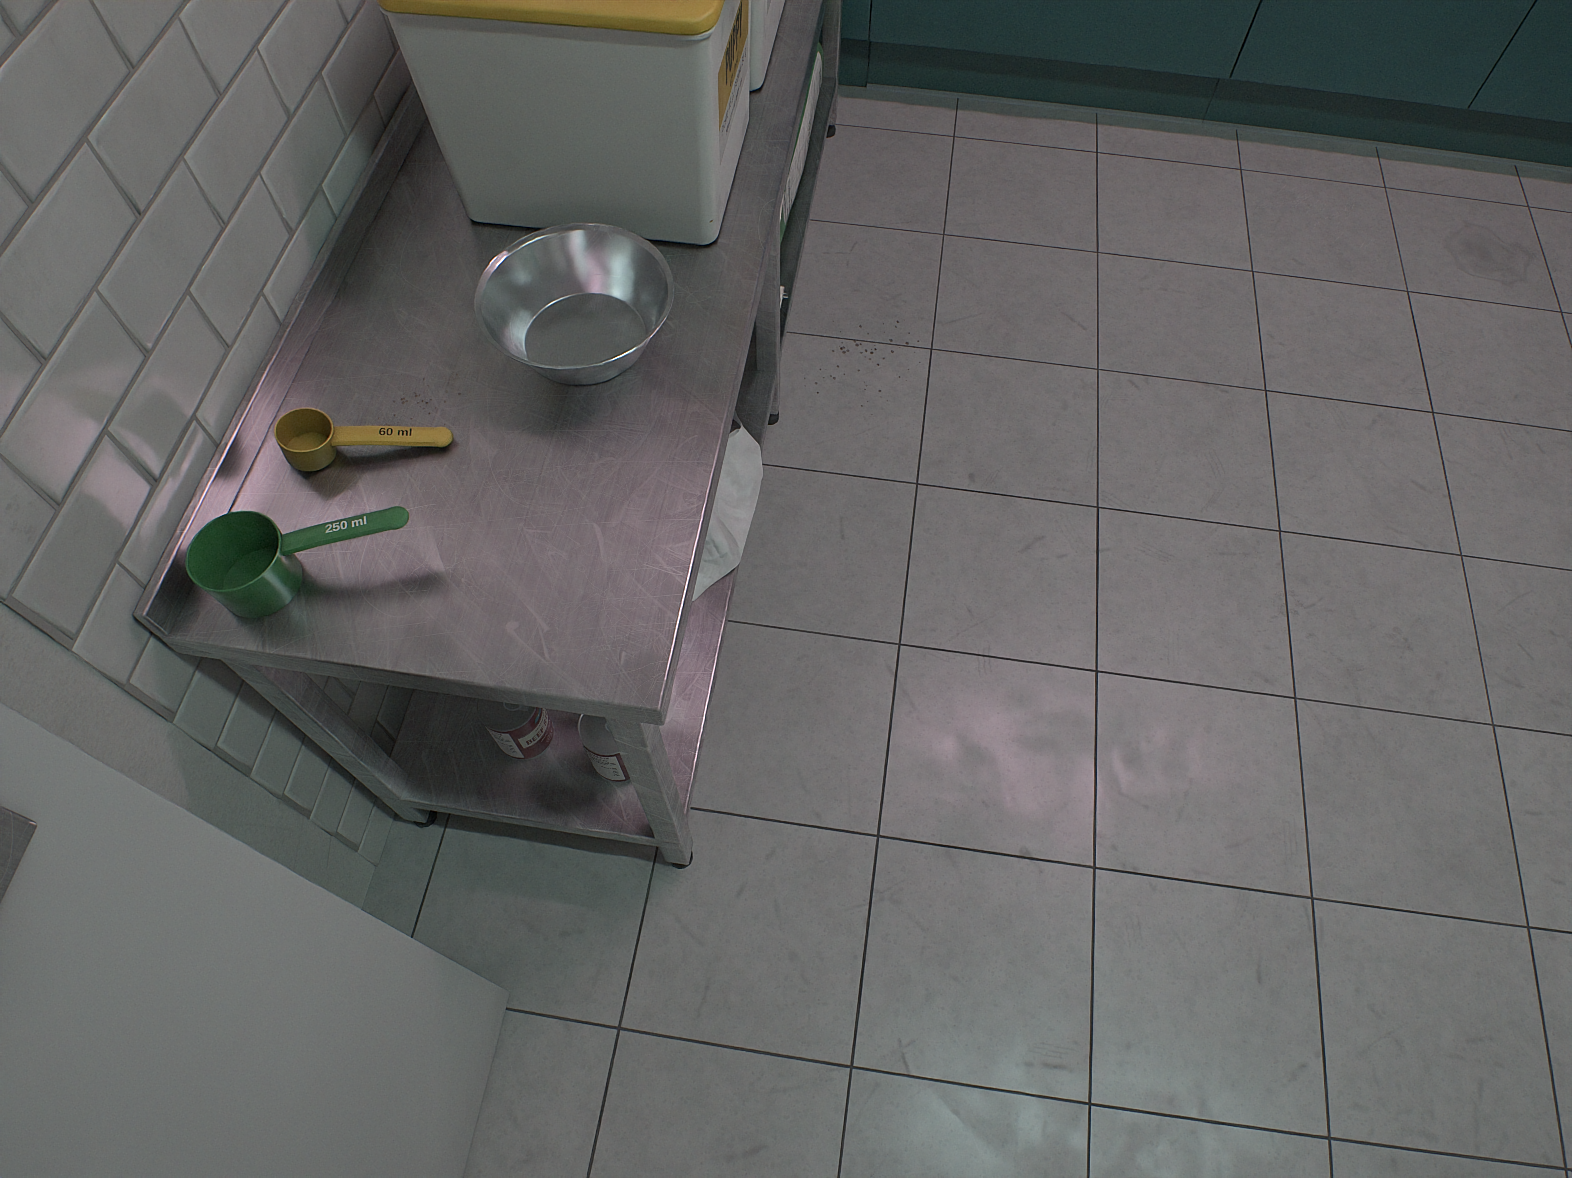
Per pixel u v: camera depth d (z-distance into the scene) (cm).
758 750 146.8
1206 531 164.7
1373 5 180.3
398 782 127.6
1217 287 190.9
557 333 102.5
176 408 85.9
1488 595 159.2
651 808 113.9
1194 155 209.1
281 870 70.5
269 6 89.9
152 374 82.4
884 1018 129.5
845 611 157.6
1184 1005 130.1
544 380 99.7
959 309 187.8
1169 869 138.5
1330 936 134.1
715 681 139.3
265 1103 71.9
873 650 154.4
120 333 78.1
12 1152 47.9
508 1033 128.4
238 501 92.9
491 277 98.4
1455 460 171.8
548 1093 125.1
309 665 86.5
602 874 138.2
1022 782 144.5
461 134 99.5
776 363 160.7
